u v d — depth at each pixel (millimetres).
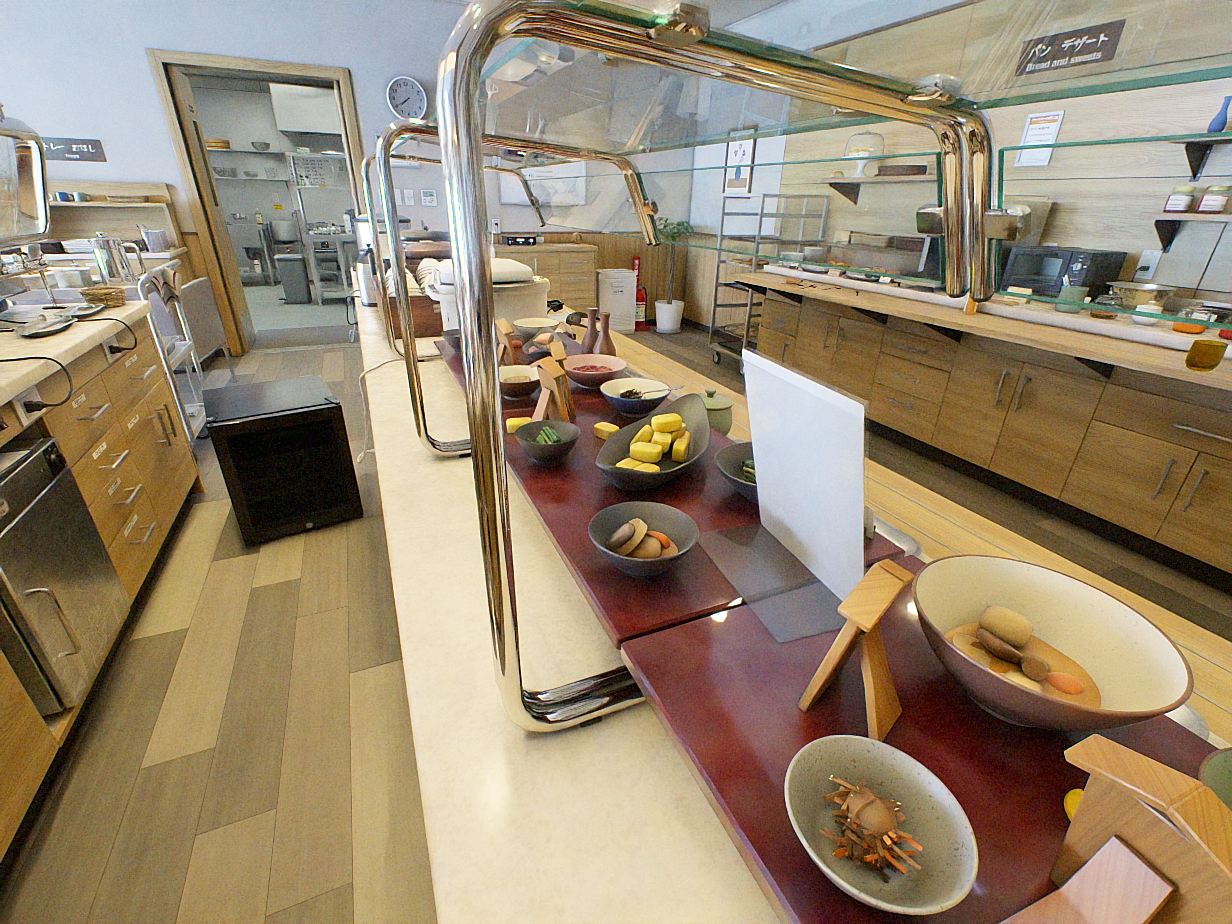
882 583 394
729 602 575
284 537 2234
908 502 1037
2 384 1238
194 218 4198
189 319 3374
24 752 1152
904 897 316
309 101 7185
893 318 3055
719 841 432
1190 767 415
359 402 3692
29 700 1195
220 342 3794
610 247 5595
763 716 448
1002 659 466
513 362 1204
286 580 1988
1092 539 2347
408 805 1265
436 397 1366
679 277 6037
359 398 3764
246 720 1459
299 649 1689
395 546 785
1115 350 1976
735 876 410
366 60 4244
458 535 814
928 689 476
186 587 1941
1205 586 2068
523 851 423
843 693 471
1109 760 280
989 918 324
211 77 7404
